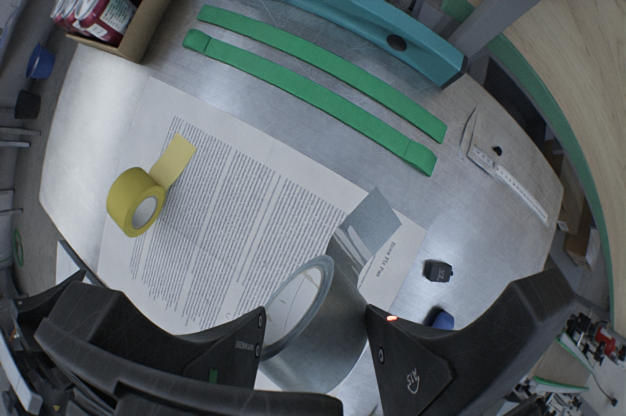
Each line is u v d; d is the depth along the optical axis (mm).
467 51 228
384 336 97
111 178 288
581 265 624
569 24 64
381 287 266
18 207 1259
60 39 1091
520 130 234
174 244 284
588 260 510
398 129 252
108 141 285
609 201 125
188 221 280
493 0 138
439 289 261
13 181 1240
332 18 241
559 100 166
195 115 270
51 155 301
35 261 1256
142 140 279
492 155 236
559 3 59
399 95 244
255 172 269
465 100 241
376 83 246
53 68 1111
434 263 254
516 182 237
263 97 263
